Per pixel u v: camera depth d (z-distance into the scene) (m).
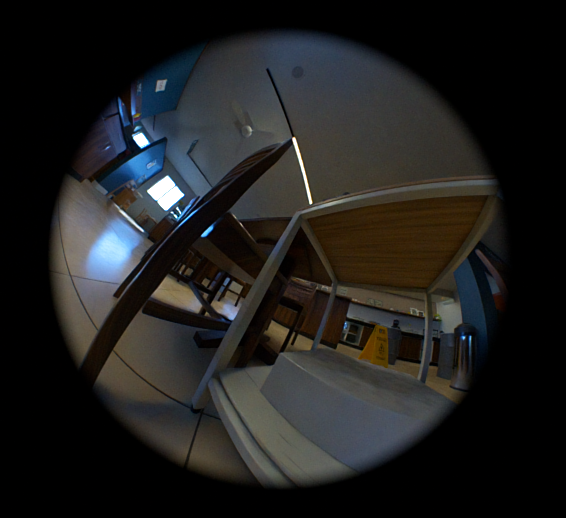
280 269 0.776
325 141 1.188
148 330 0.199
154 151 1.290
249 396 0.111
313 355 0.219
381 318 2.885
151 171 1.905
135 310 0.080
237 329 0.179
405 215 0.169
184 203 3.697
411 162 0.734
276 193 2.575
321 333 0.485
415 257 0.224
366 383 0.104
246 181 0.214
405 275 0.301
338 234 0.340
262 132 1.189
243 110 1.021
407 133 0.489
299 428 0.062
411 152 0.636
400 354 1.631
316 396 0.092
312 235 0.375
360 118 0.682
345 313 1.843
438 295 1.735
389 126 0.566
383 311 2.981
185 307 0.564
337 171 1.534
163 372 0.123
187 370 0.181
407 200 0.144
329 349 0.348
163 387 0.090
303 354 0.205
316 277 0.942
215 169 2.479
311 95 0.646
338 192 1.866
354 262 0.413
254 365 0.399
